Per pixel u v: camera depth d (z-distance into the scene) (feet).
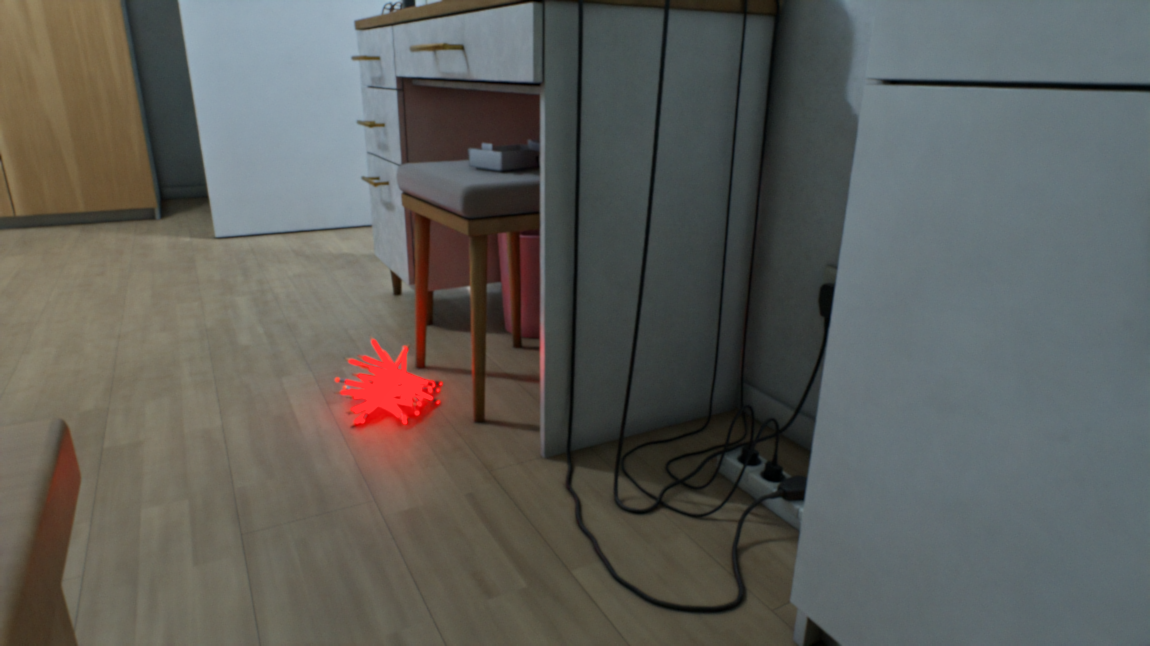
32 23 8.893
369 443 4.236
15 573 0.389
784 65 4.014
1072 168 1.632
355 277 7.590
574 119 3.550
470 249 4.213
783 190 4.161
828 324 3.879
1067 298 1.682
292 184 9.382
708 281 4.299
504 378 5.165
